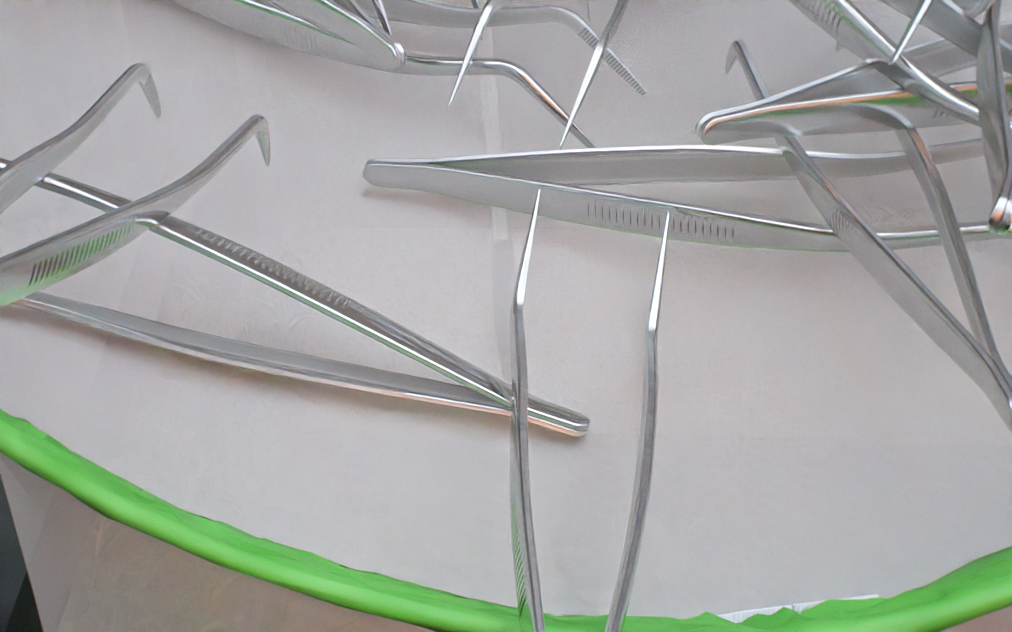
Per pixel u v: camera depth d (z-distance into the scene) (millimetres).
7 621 646
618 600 263
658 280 338
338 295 318
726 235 346
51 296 329
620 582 267
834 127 337
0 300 271
